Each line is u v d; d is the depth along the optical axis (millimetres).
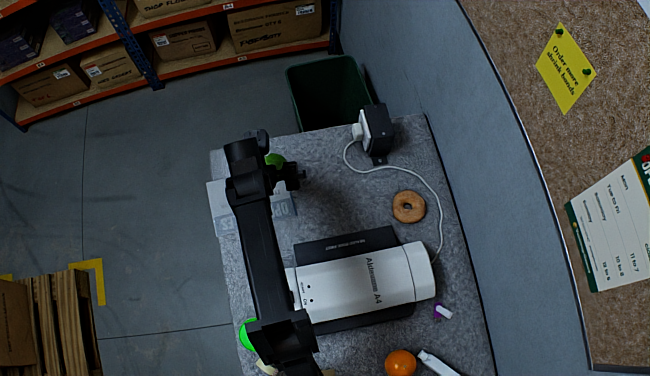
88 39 1622
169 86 2165
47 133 2085
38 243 1859
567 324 562
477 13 645
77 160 2020
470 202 917
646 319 358
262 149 734
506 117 670
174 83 2172
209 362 1692
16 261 1822
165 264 1837
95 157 2024
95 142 2055
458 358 868
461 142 900
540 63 506
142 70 1952
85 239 1871
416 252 869
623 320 405
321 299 836
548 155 547
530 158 619
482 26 643
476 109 784
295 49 2121
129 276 1814
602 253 446
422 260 860
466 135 864
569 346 557
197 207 1930
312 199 996
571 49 426
